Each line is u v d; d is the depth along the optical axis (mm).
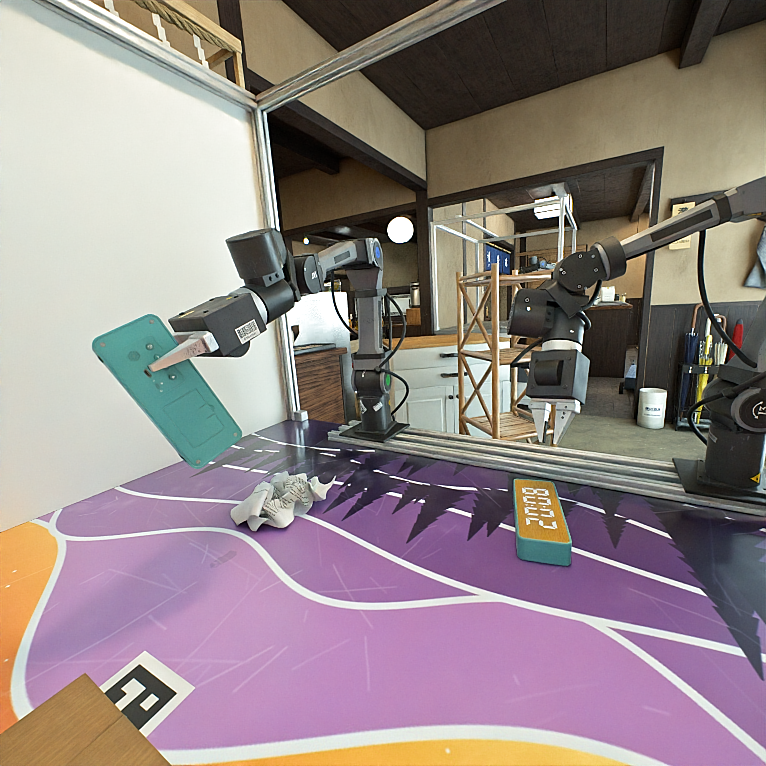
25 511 599
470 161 3184
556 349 533
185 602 411
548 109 2820
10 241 567
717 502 527
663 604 371
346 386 2796
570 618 361
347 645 346
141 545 520
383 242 8043
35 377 601
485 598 391
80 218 640
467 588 407
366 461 761
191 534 540
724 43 2286
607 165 2703
